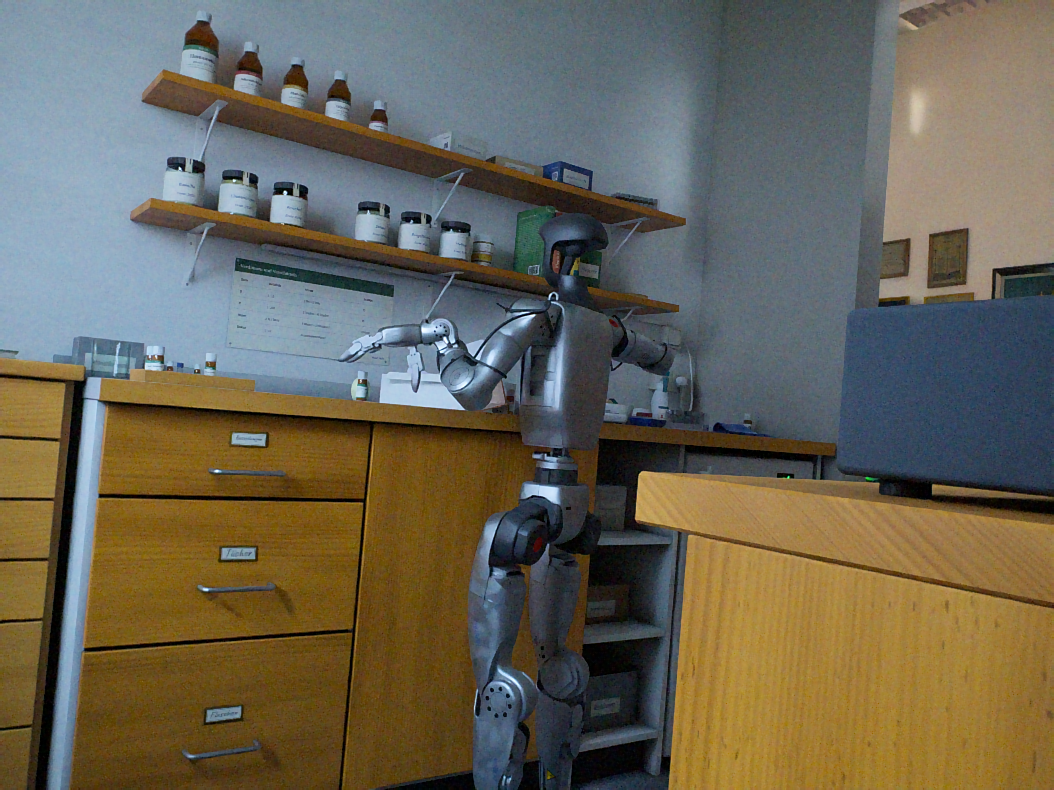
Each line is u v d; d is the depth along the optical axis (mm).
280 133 2218
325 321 2337
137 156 2064
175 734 1572
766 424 2873
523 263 2618
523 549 1657
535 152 2724
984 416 383
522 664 2009
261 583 1656
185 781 1584
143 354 2082
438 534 1873
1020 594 312
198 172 2068
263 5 2226
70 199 1985
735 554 417
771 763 391
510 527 1674
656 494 463
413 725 1849
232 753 1596
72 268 1991
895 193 6119
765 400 2884
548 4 2739
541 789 1892
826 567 376
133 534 1524
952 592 331
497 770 1657
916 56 6077
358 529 1768
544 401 1724
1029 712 306
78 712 1481
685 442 2261
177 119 2114
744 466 2457
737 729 407
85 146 2000
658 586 2333
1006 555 317
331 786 1747
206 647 1600
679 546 2326
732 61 3129
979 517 327
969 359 391
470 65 2582
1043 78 5372
